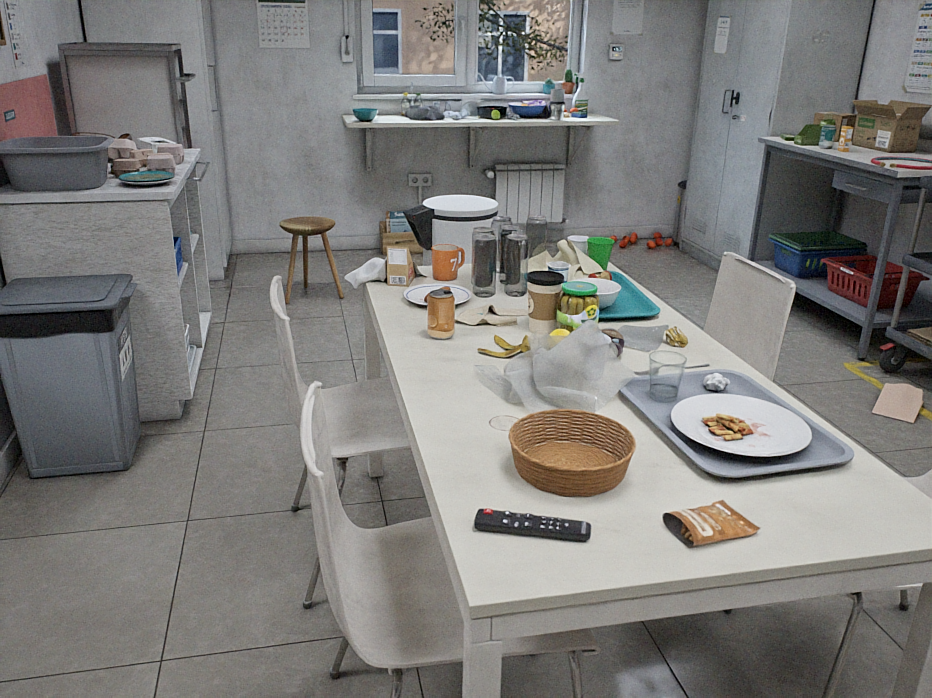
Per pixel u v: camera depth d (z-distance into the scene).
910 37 4.094
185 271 3.320
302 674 1.928
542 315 1.988
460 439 1.500
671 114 5.629
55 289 2.650
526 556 1.174
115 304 2.548
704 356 1.895
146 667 1.943
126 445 2.753
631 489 1.348
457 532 1.227
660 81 5.527
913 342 3.497
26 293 2.607
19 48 3.176
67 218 2.792
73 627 2.067
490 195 5.579
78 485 2.690
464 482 1.360
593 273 2.359
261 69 4.991
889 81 4.255
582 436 1.483
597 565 1.158
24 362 2.557
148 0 4.210
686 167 5.797
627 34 5.365
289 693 1.874
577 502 1.309
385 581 1.631
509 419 1.579
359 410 2.312
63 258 2.838
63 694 1.863
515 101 5.377
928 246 4.063
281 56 4.987
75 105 3.606
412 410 1.609
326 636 2.048
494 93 5.344
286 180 5.265
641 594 1.127
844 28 4.333
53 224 2.790
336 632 2.062
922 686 1.328
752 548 1.201
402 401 1.672
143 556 2.341
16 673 1.920
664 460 1.439
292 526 2.488
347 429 2.222
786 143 4.206
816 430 1.515
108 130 3.670
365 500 2.628
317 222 4.401
